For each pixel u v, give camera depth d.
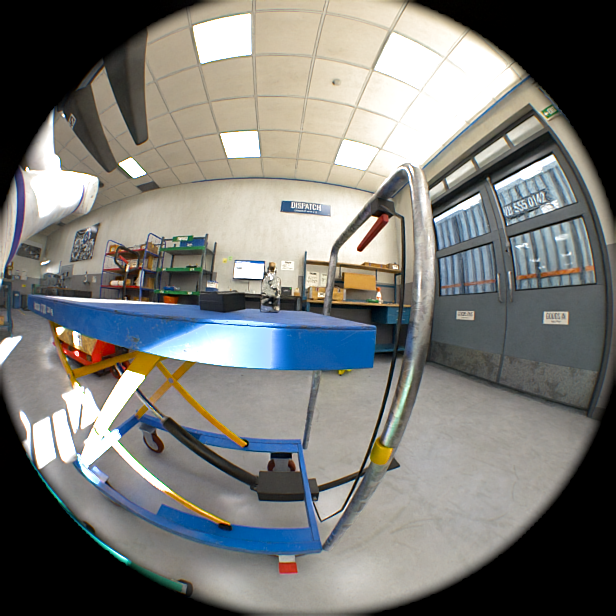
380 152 2.044
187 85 0.698
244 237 2.867
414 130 1.426
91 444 0.122
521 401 0.651
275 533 0.188
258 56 0.571
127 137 1.008
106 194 1.998
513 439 0.370
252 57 0.572
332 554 0.166
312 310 2.981
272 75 0.864
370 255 3.140
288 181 2.986
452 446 0.596
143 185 2.323
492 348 1.287
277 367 0.145
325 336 0.151
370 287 2.870
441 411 0.999
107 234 2.402
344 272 2.855
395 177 0.231
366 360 0.155
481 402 0.929
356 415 1.135
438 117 1.046
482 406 0.868
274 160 2.439
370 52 0.465
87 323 0.114
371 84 0.904
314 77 0.911
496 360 1.200
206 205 2.780
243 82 0.904
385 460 0.158
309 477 0.571
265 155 2.302
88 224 2.240
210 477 0.472
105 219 2.372
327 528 0.287
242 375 1.805
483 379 1.337
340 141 1.962
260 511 0.353
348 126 1.650
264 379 1.767
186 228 2.726
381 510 0.339
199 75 0.621
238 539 0.146
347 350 0.153
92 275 2.320
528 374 0.741
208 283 2.273
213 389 1.368
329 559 0.145
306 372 2.075
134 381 0.166
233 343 0.141
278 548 0.138
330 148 2.128
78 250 2.158
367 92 1.034
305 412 1.185
